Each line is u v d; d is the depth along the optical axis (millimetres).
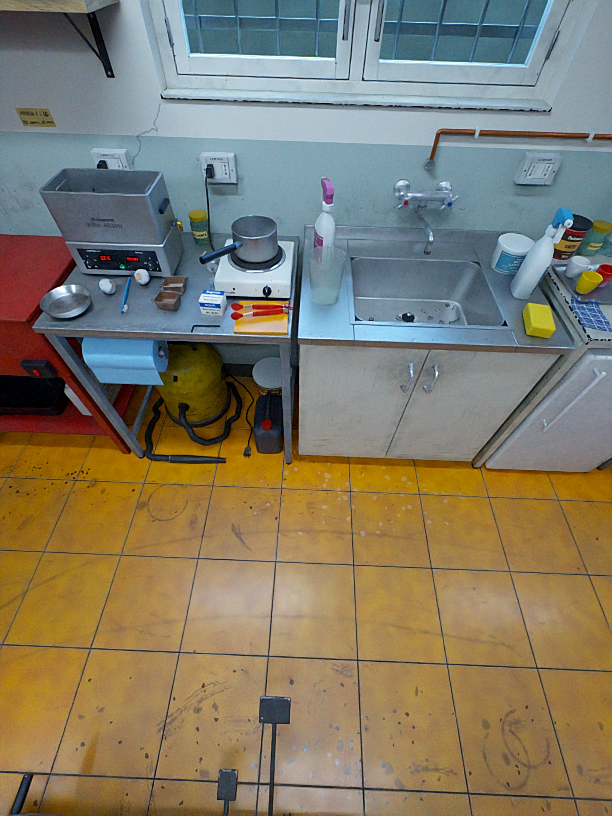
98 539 1579
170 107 1126
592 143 1162
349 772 1160
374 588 1482
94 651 1338
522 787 1147
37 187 1332
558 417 1332
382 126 1146
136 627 1386
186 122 1156
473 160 1212
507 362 1173
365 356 1174
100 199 1045
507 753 1193
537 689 1295
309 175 1267
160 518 1639
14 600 1433
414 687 1292
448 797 1131
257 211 1374
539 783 1153
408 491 1738
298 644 1363
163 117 1147
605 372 1190
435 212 1353
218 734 1208
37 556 1532
